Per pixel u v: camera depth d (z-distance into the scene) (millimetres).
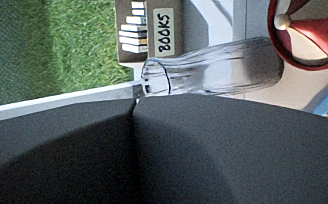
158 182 54
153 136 52
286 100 559
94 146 51
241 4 599
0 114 1881
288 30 355
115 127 56
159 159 51
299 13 344
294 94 545
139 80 2382
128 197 61
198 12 1817
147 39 1834
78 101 2102
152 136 52
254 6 578
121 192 59
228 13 1651
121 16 2090
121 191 59
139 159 60
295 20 342
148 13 1806
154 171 54
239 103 58
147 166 57
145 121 54
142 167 60
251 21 588
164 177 51
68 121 55
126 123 60
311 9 343
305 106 533
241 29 608
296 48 376
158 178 53
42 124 54
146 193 60
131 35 1906
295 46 374
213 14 1732
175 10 1890
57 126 51
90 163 51
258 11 573
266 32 567
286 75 551
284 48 400
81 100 2111
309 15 342
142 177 61
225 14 1667
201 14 1801
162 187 53
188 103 64
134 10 1964
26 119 61
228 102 60
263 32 572
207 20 1773
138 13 1935
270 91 581
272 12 405
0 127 55
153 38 1851
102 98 2182
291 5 356
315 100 517
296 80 538
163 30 1873
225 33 1688
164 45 1895
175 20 1902
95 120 53
